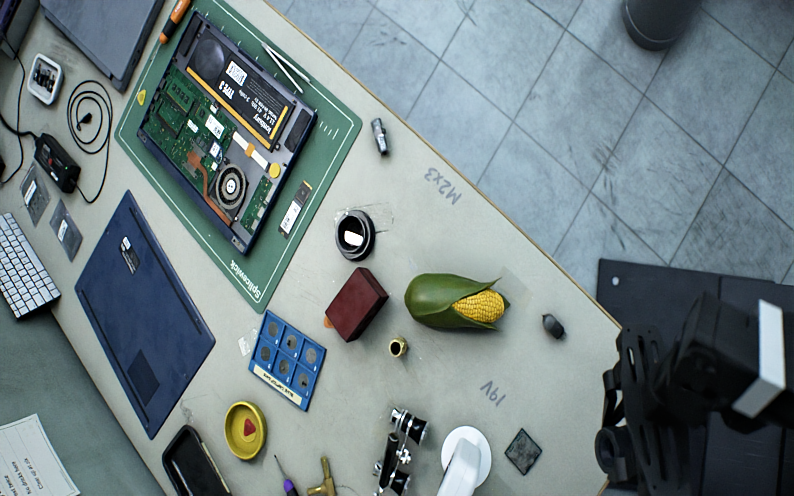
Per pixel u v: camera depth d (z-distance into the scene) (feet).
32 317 2.753
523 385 2.052
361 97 2.329
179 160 2.564
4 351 2.399
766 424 1.209
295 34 2.452
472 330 2.126
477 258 2.136
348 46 5.071
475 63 4.682
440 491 1.727
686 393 1.109
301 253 2.374
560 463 1.989
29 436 2.147
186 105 2.558
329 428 2.289
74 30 2.843
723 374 1.023
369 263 2.274
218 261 2.500
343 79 2.361
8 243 2.885
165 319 2.580
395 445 1.920
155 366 2.586
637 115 4.228
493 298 1.960
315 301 2.341
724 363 1.005
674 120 4.129
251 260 2.443
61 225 2.852
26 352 2.521
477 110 4.654
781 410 0.988
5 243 2.874
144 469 2.609
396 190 2.256
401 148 2.259
